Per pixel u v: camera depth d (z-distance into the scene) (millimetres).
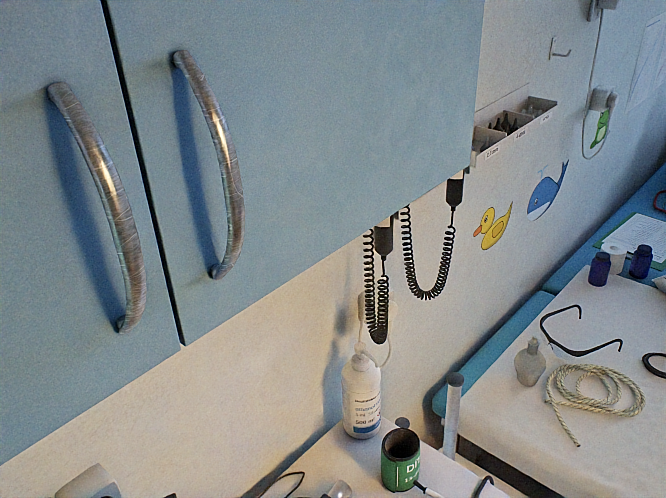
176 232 385
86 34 302
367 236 1006
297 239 480
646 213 2231
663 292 1817
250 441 1048
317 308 1068
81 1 295
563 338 1668
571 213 1988
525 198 1640
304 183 464
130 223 314
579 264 1971
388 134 526
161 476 905
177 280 399
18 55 282
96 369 374
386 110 512
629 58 1901
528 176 1604
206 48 357
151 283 384
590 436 1386
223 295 437
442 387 1544
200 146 377
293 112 429
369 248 1131
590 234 2243
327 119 459
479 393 1508
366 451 1130
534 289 1961
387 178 548
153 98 342
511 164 1495
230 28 365
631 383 1506
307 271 1010
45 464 741
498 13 1203
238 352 944
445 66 559
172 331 411
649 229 2130
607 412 1436
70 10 293
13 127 291
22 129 294
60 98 293
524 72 1378
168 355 416
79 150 319
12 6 274
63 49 296
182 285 404
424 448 1131
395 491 1054
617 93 1744
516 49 1311
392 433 1059
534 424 1420
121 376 391
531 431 1403
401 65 507
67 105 293
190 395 894
